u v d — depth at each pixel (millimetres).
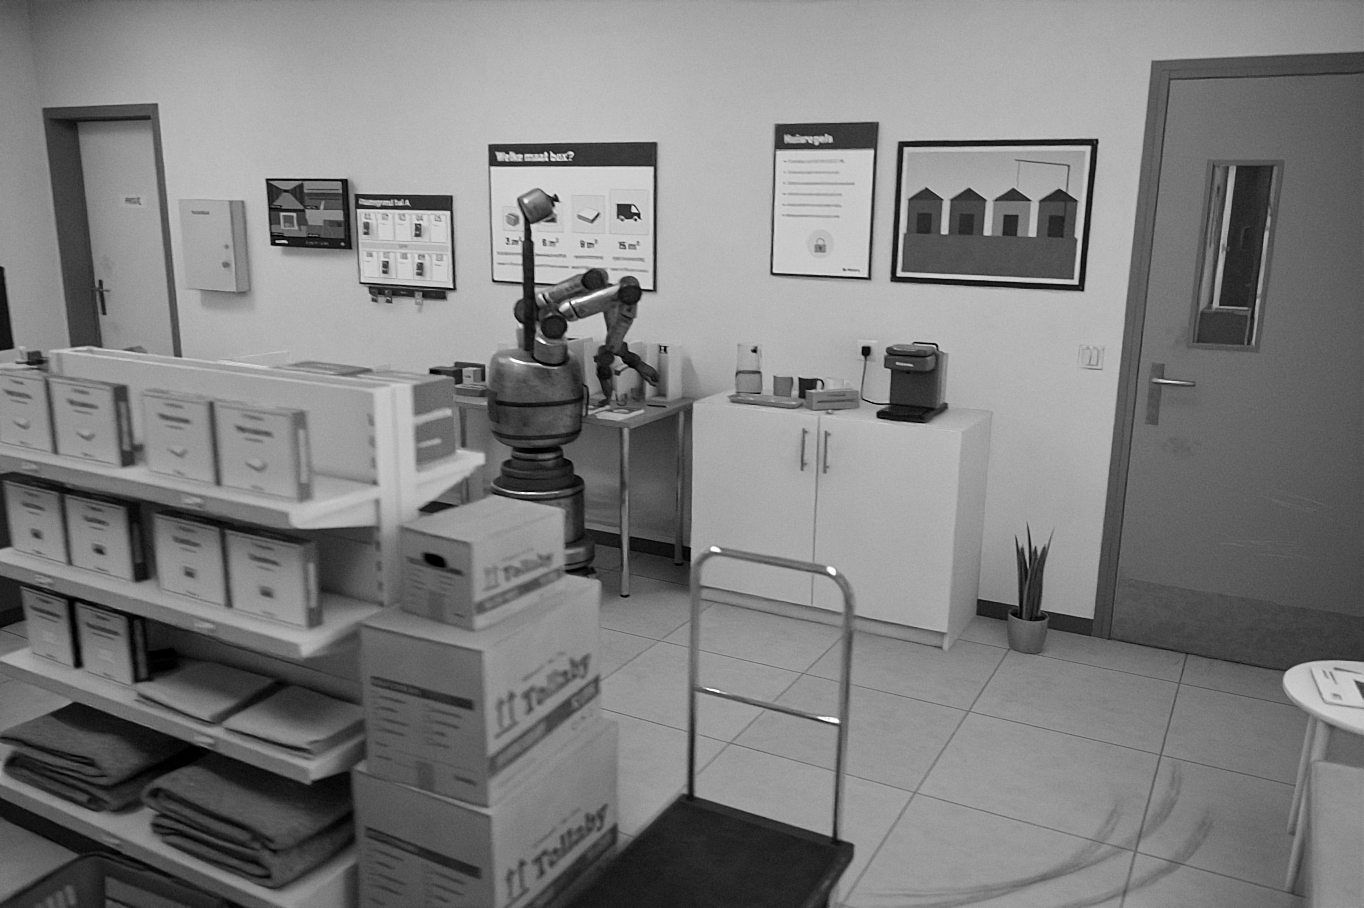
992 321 4335
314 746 2525
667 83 4799
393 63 5490
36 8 6704
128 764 2830
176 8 6136
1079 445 4270
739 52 4613
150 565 2898
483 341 5568
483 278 5489
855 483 4251
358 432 2568
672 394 4946
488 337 5548
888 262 4488
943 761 3413
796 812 3125
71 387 2719
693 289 4939
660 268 4998
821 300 4659
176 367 2833
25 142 6830
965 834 3026
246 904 2527
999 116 4170
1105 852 2950
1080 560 4357
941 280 4386
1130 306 4077
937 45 4226
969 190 4271
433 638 2333
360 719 2641
